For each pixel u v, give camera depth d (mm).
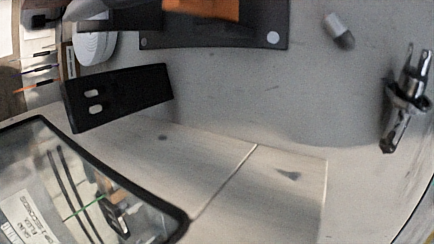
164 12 190
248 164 158
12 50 292
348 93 137
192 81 208
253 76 174
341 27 112
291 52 150
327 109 150
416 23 87
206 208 112
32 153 305
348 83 135
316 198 117
